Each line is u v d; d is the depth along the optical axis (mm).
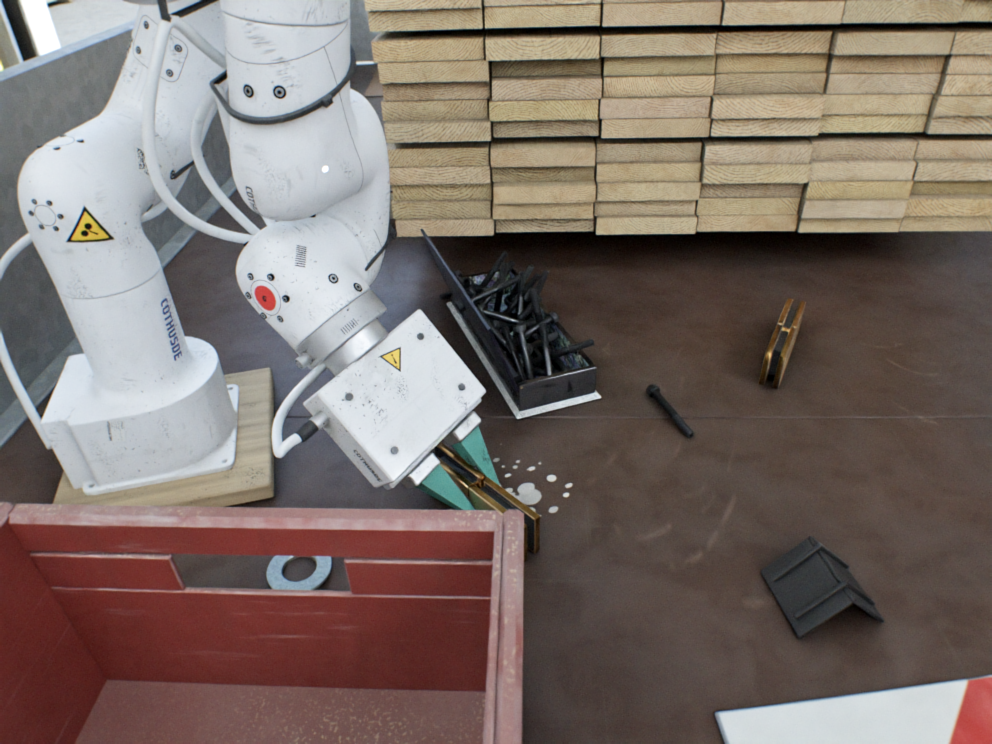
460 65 785
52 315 816
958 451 648
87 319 551
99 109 904
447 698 458
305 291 519
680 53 772
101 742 438
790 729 440
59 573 408
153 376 592
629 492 620
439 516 375
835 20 736
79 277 528
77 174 497
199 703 459
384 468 531
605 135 823
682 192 857
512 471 646
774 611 516
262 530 378
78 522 383
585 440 678
